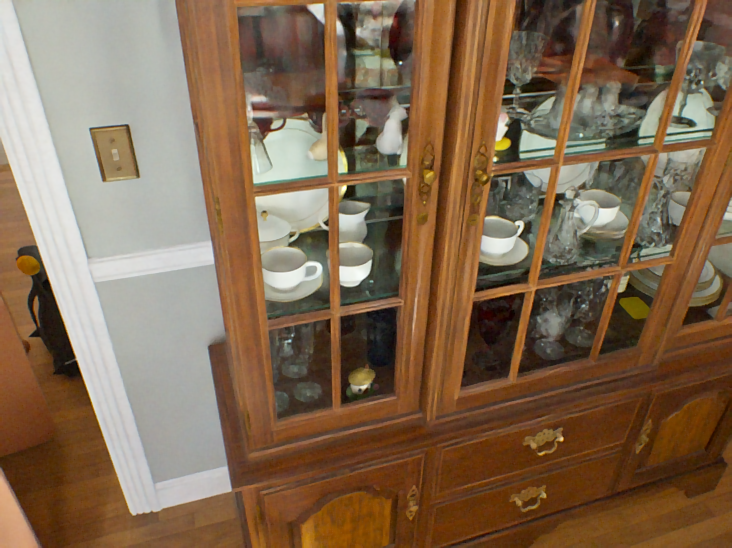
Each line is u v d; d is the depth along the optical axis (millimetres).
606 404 1534
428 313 1233
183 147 1314
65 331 2238
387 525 1514
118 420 1652
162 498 1880
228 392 1451
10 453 2058
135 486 1822
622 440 1654
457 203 1054
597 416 1546
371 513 1462
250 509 1322
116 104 1222
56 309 2183
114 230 1367
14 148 1200
